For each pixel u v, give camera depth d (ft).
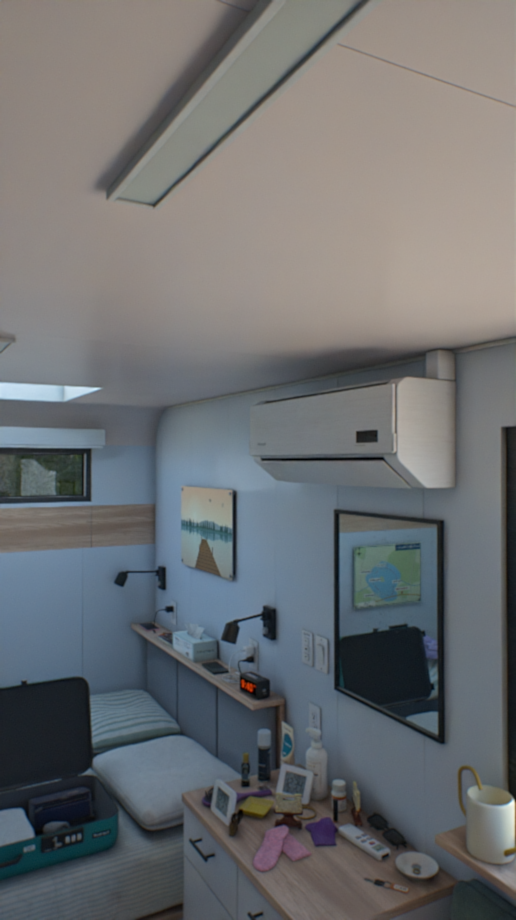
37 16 1.488
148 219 2.699
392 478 5.811
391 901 5.469
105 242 2.982
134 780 8.266
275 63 1.608
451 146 2.083
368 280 3.591
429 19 1.495
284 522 8.247
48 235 2.894
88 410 11.657
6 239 2.950
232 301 4.057
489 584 5.448
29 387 10.342
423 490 6.116
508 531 5.349
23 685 8.328
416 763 6.192
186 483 10.950
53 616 11.350
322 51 1.546
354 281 3.611
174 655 10.148
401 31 1.535
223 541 9.588
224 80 1.679
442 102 1.832
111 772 8.606
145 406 11.523
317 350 5.813
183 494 10.888
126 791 8.153
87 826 7.257
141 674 12.072
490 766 5.441
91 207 2.576
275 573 8.433
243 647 8.867
